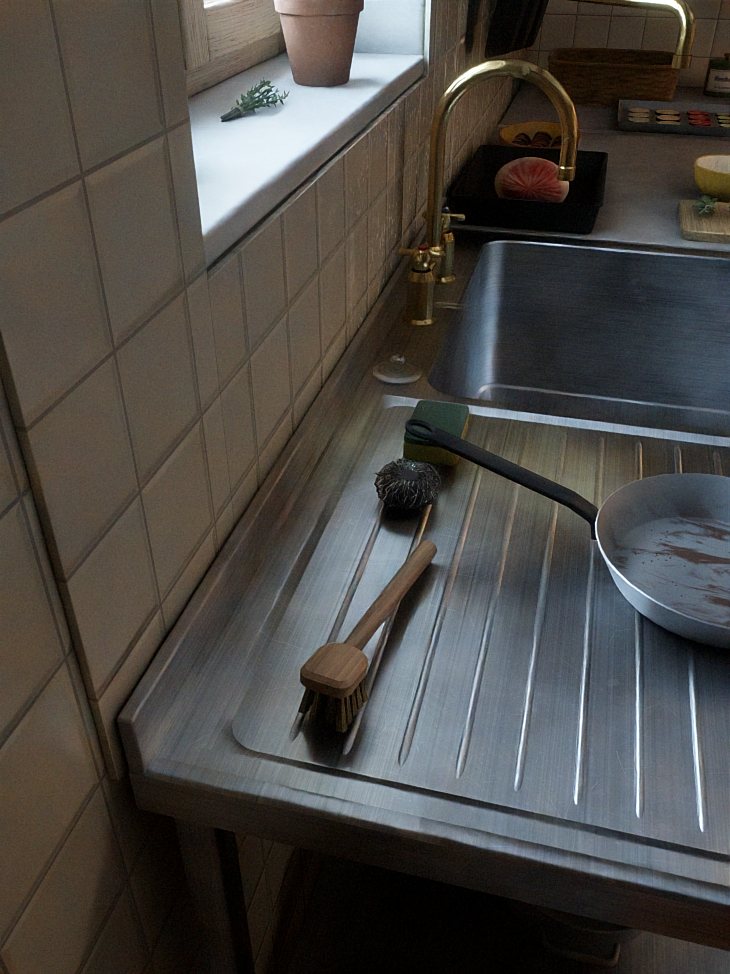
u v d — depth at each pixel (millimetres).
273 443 896
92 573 568
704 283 1589
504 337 1742
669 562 863
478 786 657
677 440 1063
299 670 754
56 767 575
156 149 570
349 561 874
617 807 642
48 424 494
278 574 848
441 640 783
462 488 980
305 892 1420
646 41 2824
